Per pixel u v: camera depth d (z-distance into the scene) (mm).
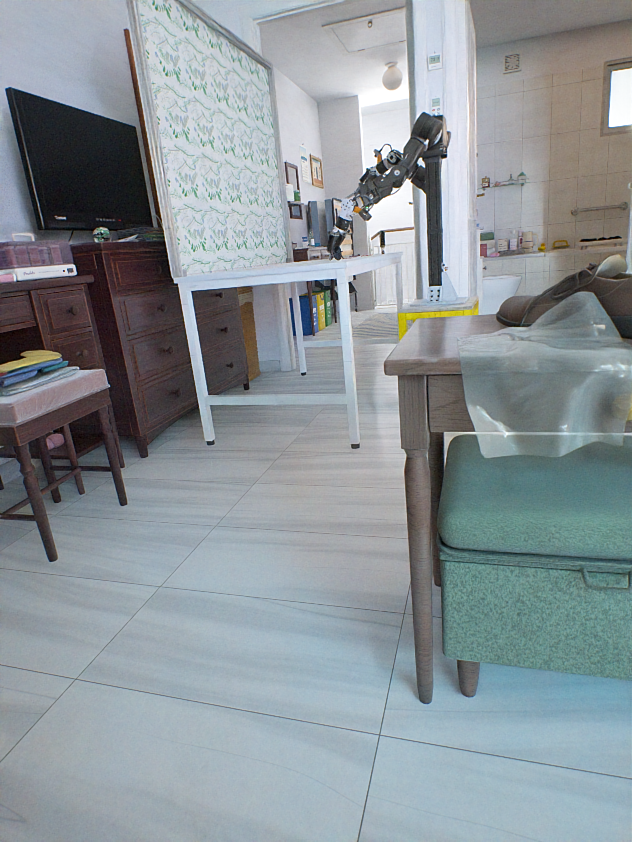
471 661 852
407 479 753
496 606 782
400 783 754
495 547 749
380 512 1536
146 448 2176
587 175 4885
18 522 1706
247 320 3313
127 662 1043
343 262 1817
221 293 2719
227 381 2872
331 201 5474
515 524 730
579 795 712
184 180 2103
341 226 2123
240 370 3015
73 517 1702
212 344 2698
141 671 1016
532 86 4783
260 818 725
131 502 1771
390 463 1875
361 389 2903
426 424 713
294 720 875
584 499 747
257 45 3000
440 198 2257
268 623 1116
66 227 2045
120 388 2096
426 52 2745
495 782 741
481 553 756
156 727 887
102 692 974
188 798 762
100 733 886
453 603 802
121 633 1130
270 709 901
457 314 2225
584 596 737
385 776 766
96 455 2270
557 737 798
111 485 1931
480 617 796
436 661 969
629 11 4274
